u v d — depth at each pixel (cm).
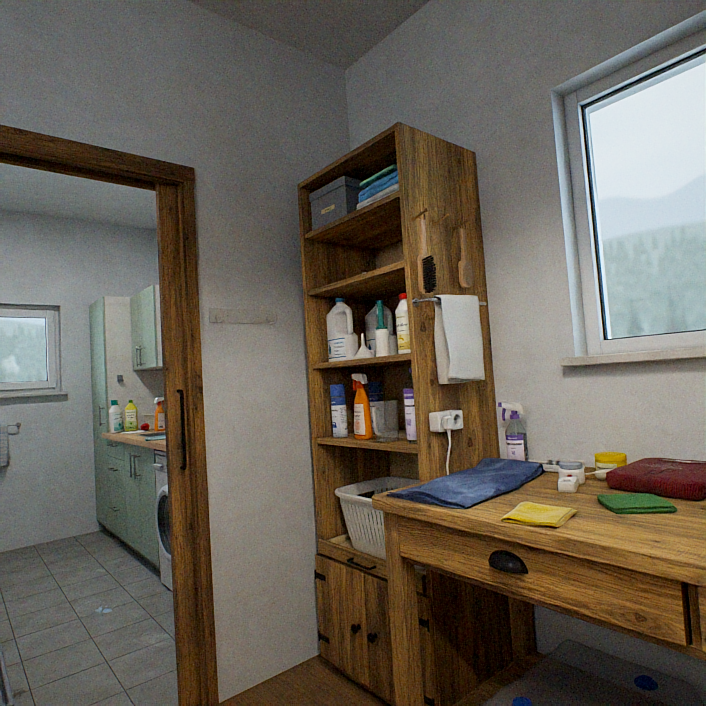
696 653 86.3
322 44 240.2
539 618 179.8
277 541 212.9
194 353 195.0
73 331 446.7
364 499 189.6
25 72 166.6
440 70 212.0
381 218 195.3
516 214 185.1
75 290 450.5
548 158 175.0
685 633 86.0
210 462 196.9
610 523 105.1
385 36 237.3
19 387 422.1
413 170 173.2
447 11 208.6
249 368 211.4
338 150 254.1
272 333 220.1
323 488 212.1
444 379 168.9
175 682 205.9
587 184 174.6
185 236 197.6
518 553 111.0
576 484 134.5
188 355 194.5
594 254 173.3
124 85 187.6
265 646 205.1
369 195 190.2
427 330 170.8
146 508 332.4
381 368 239.7
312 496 226.2
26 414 418.4
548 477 153.0
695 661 141.9
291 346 225.9
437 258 177.5
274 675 206.5
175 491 191.1
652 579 89.8
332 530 213.3
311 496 225.9
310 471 226.7
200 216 202.9
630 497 117.8
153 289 386.6
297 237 233.1
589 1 162.8
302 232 216.7
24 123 165.2
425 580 163.6
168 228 198.0
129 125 187.6
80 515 437.7
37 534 415.9
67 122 173.8
